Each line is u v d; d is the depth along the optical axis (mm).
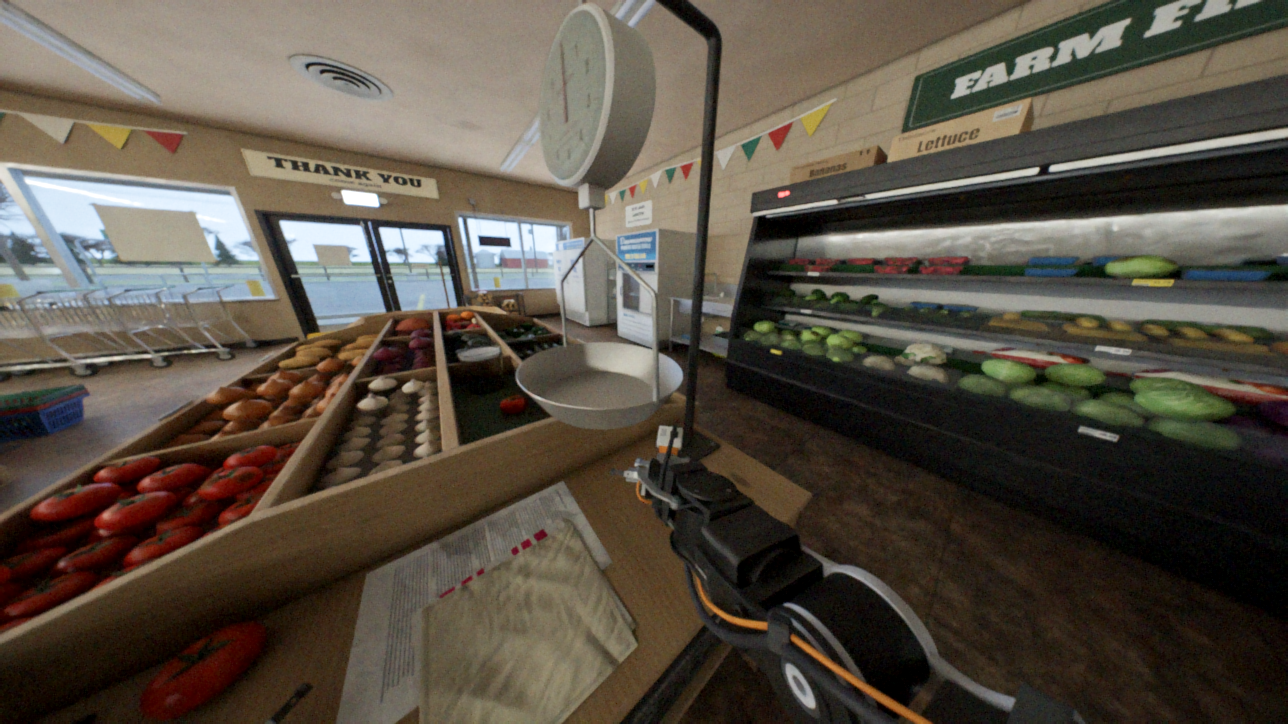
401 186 3833
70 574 407
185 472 559
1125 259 1111
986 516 1170
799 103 2354
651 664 318
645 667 315
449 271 4467
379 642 334
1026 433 1128
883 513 1179
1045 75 1442
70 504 482
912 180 1277
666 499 273
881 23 1589
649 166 3903
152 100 2424
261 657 320
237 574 336
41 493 506
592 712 283
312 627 347
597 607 368
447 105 2454
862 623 157
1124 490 967
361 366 898
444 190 4130
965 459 1282
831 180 1569
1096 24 1317
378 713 281
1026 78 1487
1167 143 838
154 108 2551
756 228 2027
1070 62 1384
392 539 430
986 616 833
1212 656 751
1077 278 1175
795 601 172
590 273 4431
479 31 1671
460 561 426
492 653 324
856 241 2105
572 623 352
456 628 345
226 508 542
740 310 2170
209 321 3166
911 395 1393
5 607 371
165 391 2217
